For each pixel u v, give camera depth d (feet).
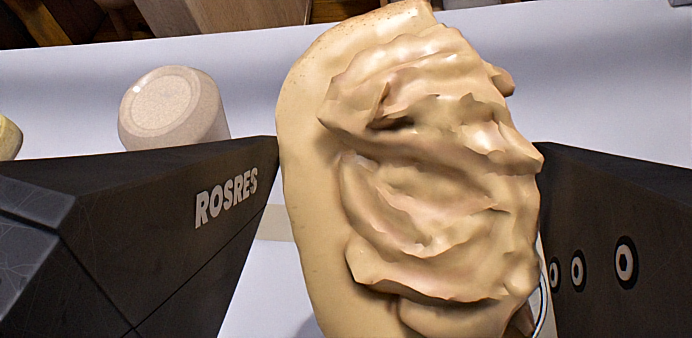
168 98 0.909
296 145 0.422
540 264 0.267
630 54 1.104
